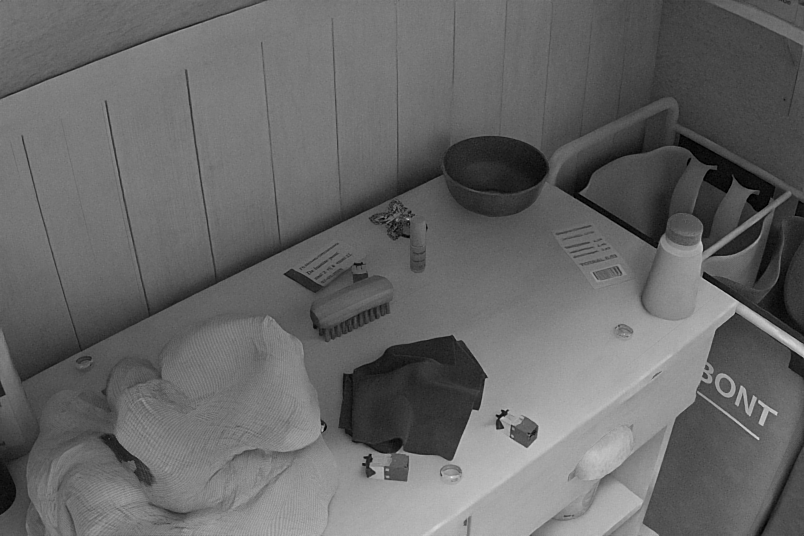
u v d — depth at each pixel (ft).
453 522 2.591
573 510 3.931
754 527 4.273
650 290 3.196
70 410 2.364
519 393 2.938
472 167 3.788
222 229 3.435
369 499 2.617
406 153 3.900
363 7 3.338
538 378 2.988
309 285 3.340
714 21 4.397
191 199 3.266
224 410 2.391
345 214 3.842
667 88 4.848
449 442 2.764
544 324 3.186
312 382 2.975
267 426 2.356
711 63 4.533
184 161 3.160
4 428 2.591
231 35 2.965
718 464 4.260
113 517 2.188
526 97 4.245
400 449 2.762
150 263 3.282
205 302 3.272
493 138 3.763
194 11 2.708
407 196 3.771
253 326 2.463
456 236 3.567
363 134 3.677
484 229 3.601
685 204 4.740
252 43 3.039
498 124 4.208
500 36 3.913
